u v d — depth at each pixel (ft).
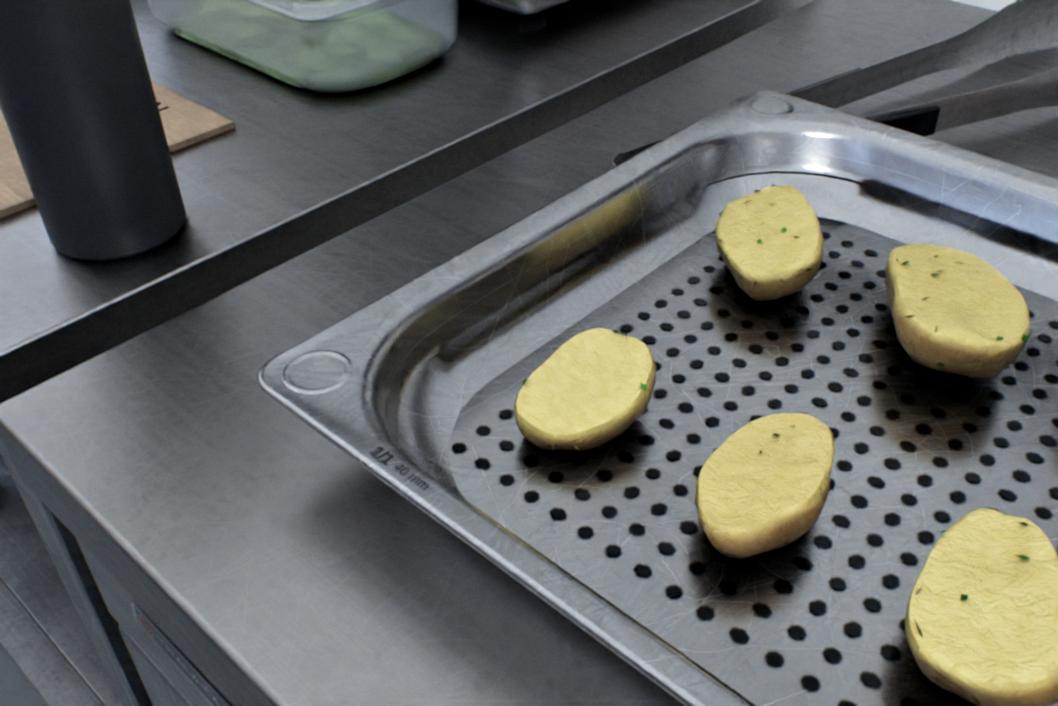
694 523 1.090
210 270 1.559
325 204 1.679
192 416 1.247
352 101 2.000
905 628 0.917
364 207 1.749
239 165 1.786
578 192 1.425
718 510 1.023
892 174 1.566
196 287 1.552
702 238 1.563
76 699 3.511
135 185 1.482
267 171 1.766
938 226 1.535
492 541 0.909
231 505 1.126
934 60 2.005
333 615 1.004
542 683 0.939
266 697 0.939
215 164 1.790
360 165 1.780
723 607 1.002
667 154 1.523
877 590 1.017
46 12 1.294
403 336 1.199
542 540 1.075
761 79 2.063
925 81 2.045
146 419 1.244
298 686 0.940
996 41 2.103
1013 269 1.465
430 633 0.985
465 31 2.304
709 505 1.028
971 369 1.220
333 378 1.099
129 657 1.838
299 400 1.070
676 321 1.389
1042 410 1.232
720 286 1.457
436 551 1.069
